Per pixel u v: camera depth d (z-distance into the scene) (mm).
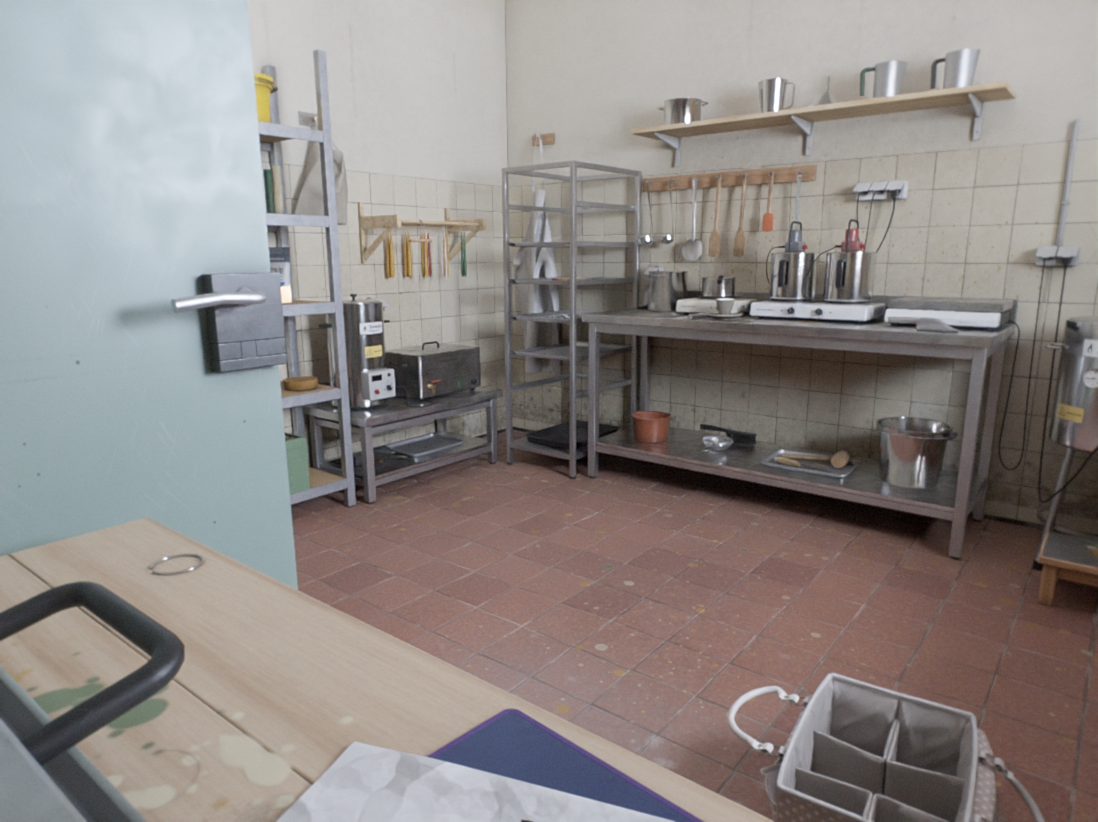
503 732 478
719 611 2354
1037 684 1946
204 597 677
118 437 951
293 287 3447
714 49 3555
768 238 3547
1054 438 2611
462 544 2912
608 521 3156
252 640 600
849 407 3445
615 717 1816
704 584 2548
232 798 425
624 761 454
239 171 1030
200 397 1029
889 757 1385
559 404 4550
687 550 2842
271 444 1126
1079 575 2316
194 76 966
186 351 1005
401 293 3960
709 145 3654
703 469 3348
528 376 4671
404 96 3806
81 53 863
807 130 3292
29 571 741
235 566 744
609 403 4310
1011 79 2844
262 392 1103
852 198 3278
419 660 569
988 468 3059
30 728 435
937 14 2958
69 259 881
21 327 852
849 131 3239
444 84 4006
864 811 1251
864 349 2816
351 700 518
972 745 1348
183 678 546
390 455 3736
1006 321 2851
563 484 3671
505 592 2499
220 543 1082
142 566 745
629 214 4006
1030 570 2651
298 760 457
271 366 1109
